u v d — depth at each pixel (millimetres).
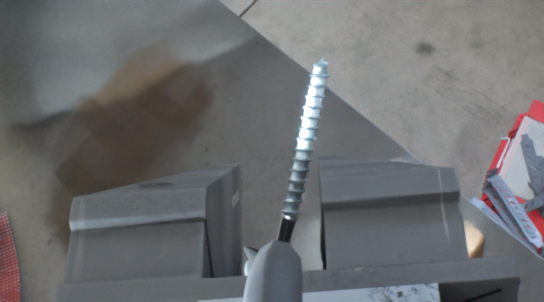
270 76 686
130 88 691
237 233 267
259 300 72
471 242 525
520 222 1475
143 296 180
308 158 280
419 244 188
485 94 1781
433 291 176
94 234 195
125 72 699
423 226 190
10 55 716
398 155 645
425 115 1770
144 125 674
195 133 668
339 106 668
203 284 181
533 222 1498
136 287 182
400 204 194
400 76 1818
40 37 722
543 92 1773
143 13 725
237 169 278
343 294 177
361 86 1814
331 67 1842
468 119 1758
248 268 552
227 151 658
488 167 1705
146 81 693
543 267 596
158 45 709
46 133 679
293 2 1929
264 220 630
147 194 198
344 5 1914
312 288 178
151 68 698
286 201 280
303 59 1857
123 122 677
